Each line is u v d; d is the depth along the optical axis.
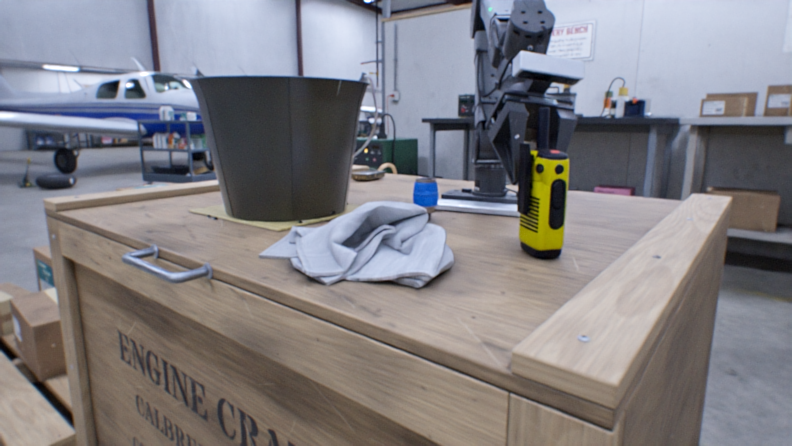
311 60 21.472
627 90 3.133
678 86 3.349
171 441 0.769
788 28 2.948
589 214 0.888
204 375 0.664
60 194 5.737
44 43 13.759
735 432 1.403
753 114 2.851
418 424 0.396
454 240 0.696
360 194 1.120
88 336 0.951
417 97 4.747
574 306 0.406
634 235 0.728
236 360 0.603
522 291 0.491
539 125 0.604
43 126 6.830
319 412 0.509
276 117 0.739
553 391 0.315
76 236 0.855
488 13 0.815
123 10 15.261
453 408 0.370
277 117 0.739
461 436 0.369
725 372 1.731
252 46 19.034
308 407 0.521
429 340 0.382
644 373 0.364
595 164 3.774
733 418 1.467
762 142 3.107
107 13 14.928
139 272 0.707
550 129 0.644
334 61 22.570
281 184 0.777
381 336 0.408
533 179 0.592
